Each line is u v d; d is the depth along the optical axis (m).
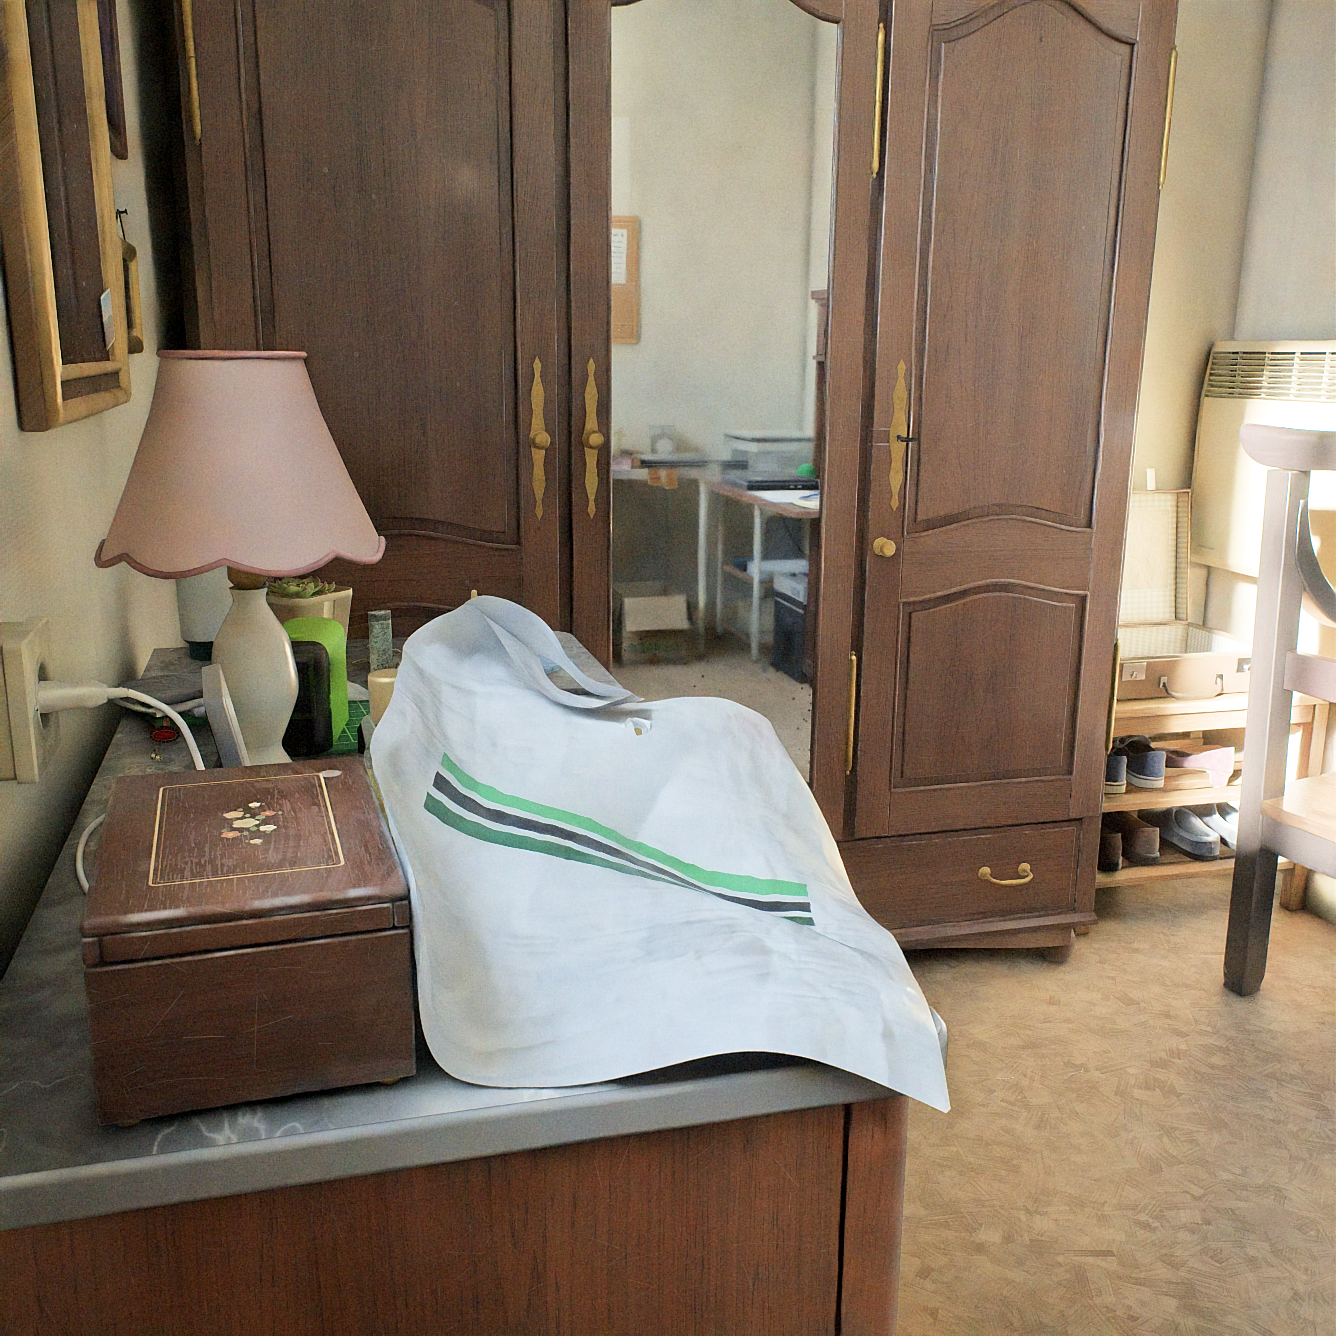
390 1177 0.628
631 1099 0.636
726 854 0.862
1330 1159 2.061
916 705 2.432
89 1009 0.579
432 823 0.775
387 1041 0.626
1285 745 2.449
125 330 1.371
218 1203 0.608
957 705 2.455
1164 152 2.301
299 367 0.958
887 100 2.164
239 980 0.597
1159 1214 1.924
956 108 2.195
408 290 2.035
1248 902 2.519
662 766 0.885
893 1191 0.710
